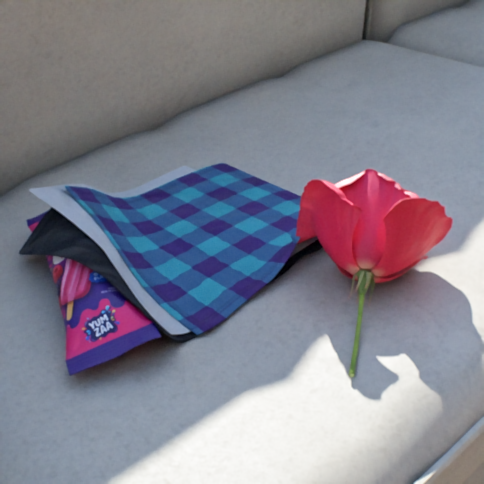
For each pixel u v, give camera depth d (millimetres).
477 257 561
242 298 527
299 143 735
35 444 427
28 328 520
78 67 703
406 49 941
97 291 497
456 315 497
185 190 669
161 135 781
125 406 450
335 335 491
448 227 508
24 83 669
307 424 429
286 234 591
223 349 496
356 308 512
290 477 395
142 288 536
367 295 523
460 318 494
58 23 665
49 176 715
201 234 603
